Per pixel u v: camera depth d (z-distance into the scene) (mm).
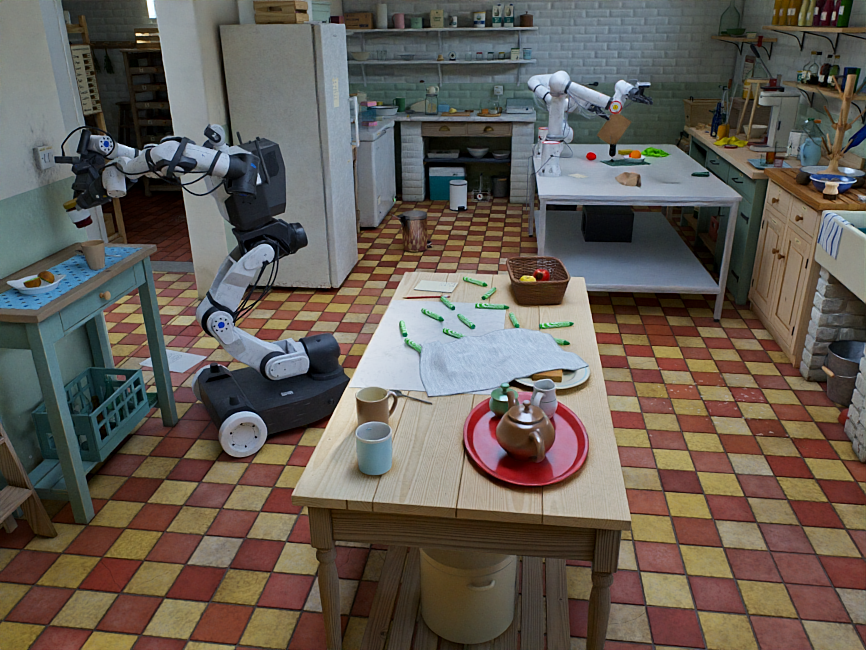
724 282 4248
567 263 4716
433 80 7361
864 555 2456
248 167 2676
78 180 2826
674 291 4304
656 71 7043
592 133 7354
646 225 5558
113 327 4402
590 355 2156
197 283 4763
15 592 2346
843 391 3370
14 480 2509
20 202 2727
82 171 2648
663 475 2901
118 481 2911
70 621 2229
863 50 4254
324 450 1696
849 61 4438
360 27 7062
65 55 5014
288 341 3355
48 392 2445
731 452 3049
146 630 2193
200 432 3254
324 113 4430
